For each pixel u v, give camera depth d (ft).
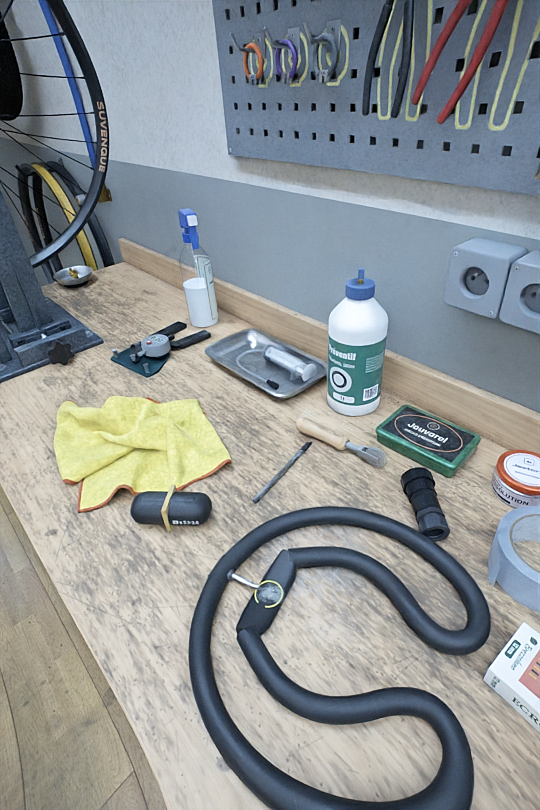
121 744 3.689
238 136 2.655
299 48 2.095
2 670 4.211
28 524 1.955
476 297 1.871
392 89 1.858
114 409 2.343
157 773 1.237
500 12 1.464
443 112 1.644
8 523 5.612
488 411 2.168
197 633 1.466
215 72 2.641
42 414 2.603
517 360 2.017
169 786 1.215
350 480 2.069
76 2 3.430
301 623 1.550
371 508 1.934
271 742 1.274
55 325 3.200
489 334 2.065
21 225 7.434
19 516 1.995
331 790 1.189
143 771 3.549
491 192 1.793
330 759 1.237
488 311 1.841
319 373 2.661
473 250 1.785
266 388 2.561
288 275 2.933
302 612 1.581
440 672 1.399
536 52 1.538
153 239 4.128
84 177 4.694
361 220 2.324
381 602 1.596
